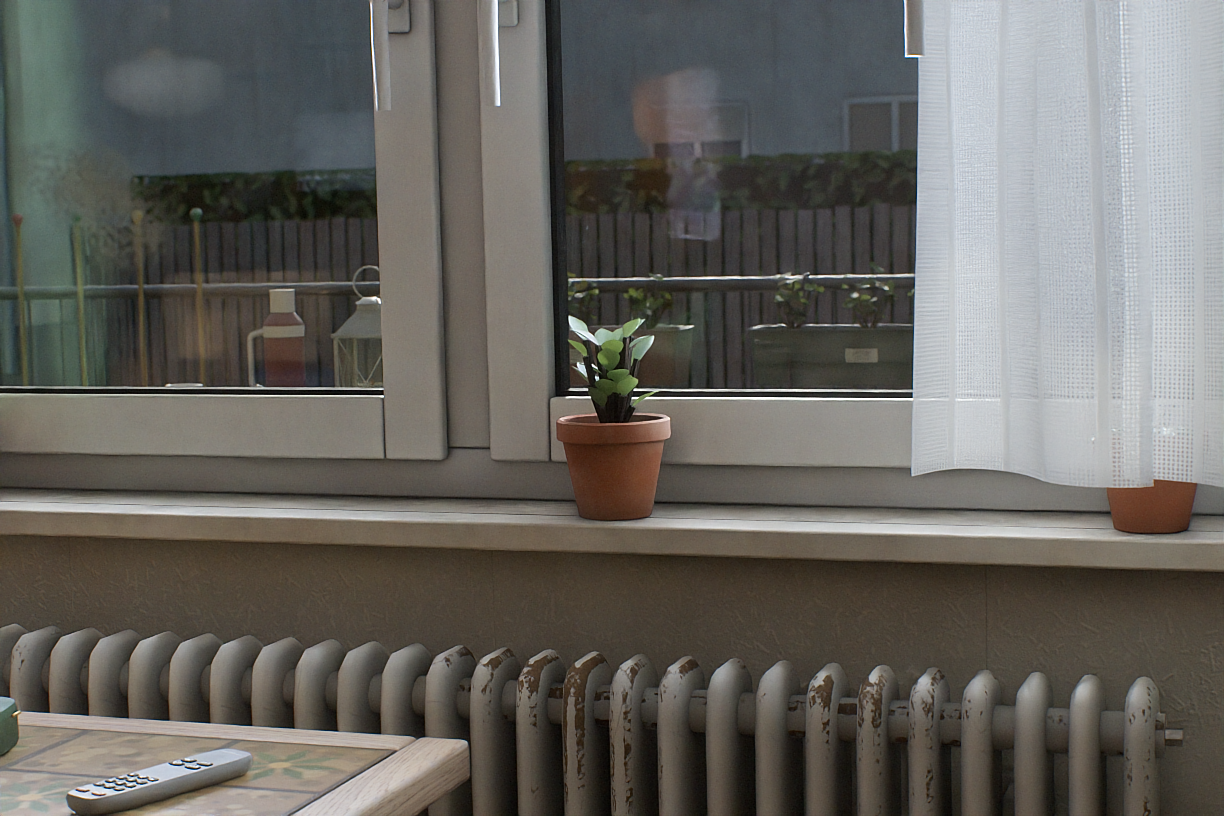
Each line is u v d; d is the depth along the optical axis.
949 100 1.924
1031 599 2.090
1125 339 1.777
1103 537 2.005
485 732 2.135
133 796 1.844
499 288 2.326
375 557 2.320
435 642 2.307
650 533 2.150
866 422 2.206
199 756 1.954
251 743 2.070
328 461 2.439
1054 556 2.018
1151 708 1.933
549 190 2.326
